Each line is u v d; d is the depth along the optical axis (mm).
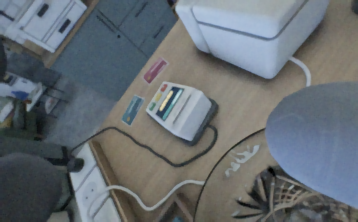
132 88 447
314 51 239
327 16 249
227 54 276
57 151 2111
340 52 221
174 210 248
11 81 3299
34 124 2841
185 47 397
